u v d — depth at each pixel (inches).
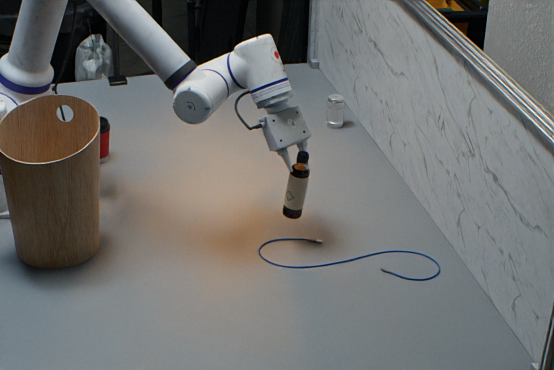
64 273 106.67
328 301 103.00
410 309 102.07
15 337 98.23
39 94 114.87
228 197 118.88
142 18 99.38
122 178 122.38
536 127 86.59
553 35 99.63
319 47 147.28
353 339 98.23
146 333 98.78
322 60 146.80
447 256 109.64
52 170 99.89
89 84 144.04
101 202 117.96
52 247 105.62
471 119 101.82
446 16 147.14
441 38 105.74
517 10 106.27
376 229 113.71
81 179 102.14
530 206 92.38
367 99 130.83
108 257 109.01
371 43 126.33
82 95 141.10
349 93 137.36
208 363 95.31
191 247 110.55
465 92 102.19
